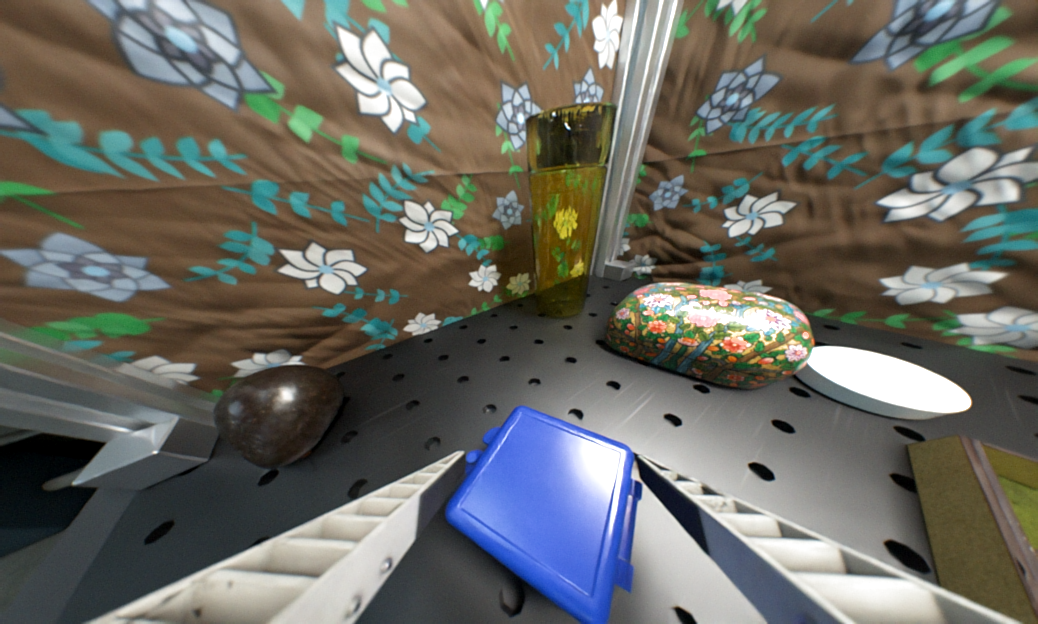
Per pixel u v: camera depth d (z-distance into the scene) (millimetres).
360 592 53
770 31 187
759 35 191
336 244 193
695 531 70
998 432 142
